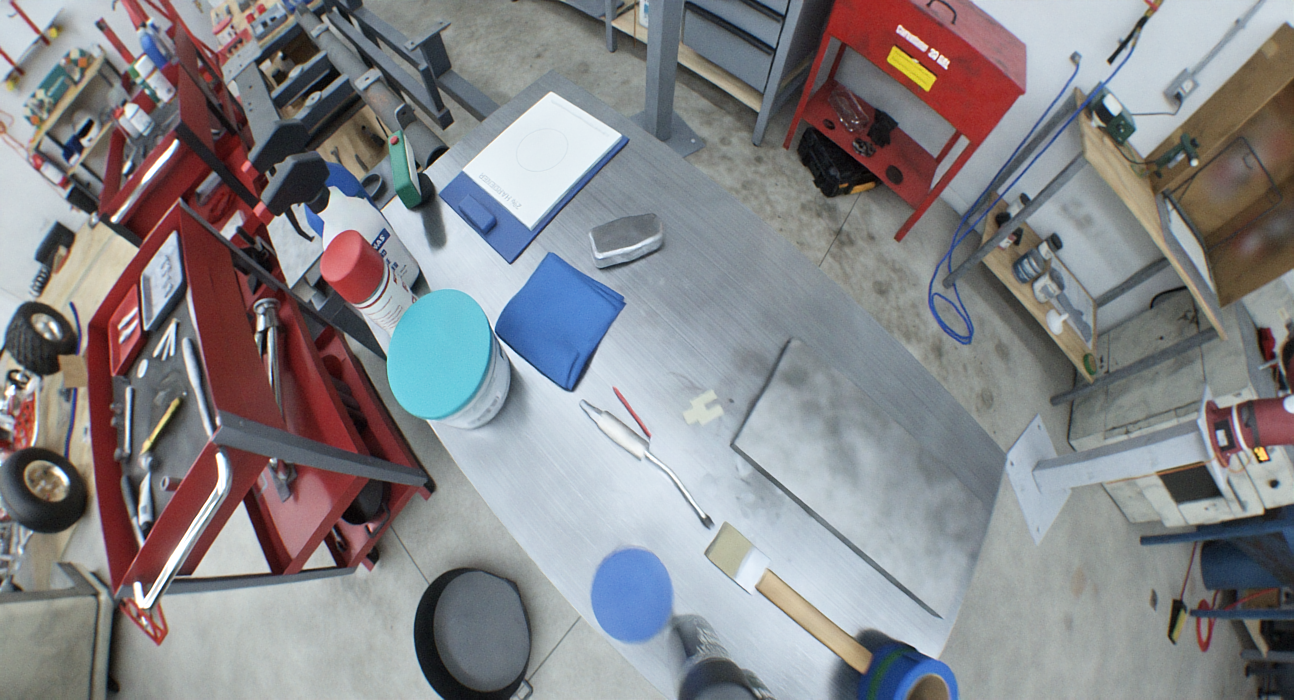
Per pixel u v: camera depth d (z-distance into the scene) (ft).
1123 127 2.711
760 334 1.818
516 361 1.721
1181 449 2.088
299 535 2.507
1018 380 4.814
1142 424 3.081
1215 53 1.578
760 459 1.520
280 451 1.798
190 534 1.187
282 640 3.111
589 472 1.563
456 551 3.798
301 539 2.498
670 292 1.878
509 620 3.567
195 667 2.683
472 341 1.366
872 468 1.497
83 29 3.497
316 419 2.894
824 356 1.791
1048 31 3.214
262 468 1.821
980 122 3.513
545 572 1.407
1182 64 1.999
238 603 3.157
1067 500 4.087
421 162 2.535
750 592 1.374
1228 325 2.107
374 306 1.319
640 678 3.433
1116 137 2.841
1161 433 2.400
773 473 1.500
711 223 2.039
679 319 1.828
